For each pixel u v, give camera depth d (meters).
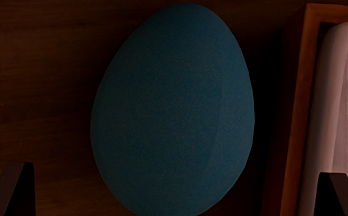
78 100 0.289
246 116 0.256
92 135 0.260
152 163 0.244
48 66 0.281
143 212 0.257
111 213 0.304
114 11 0.286
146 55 0.252
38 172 0.289
